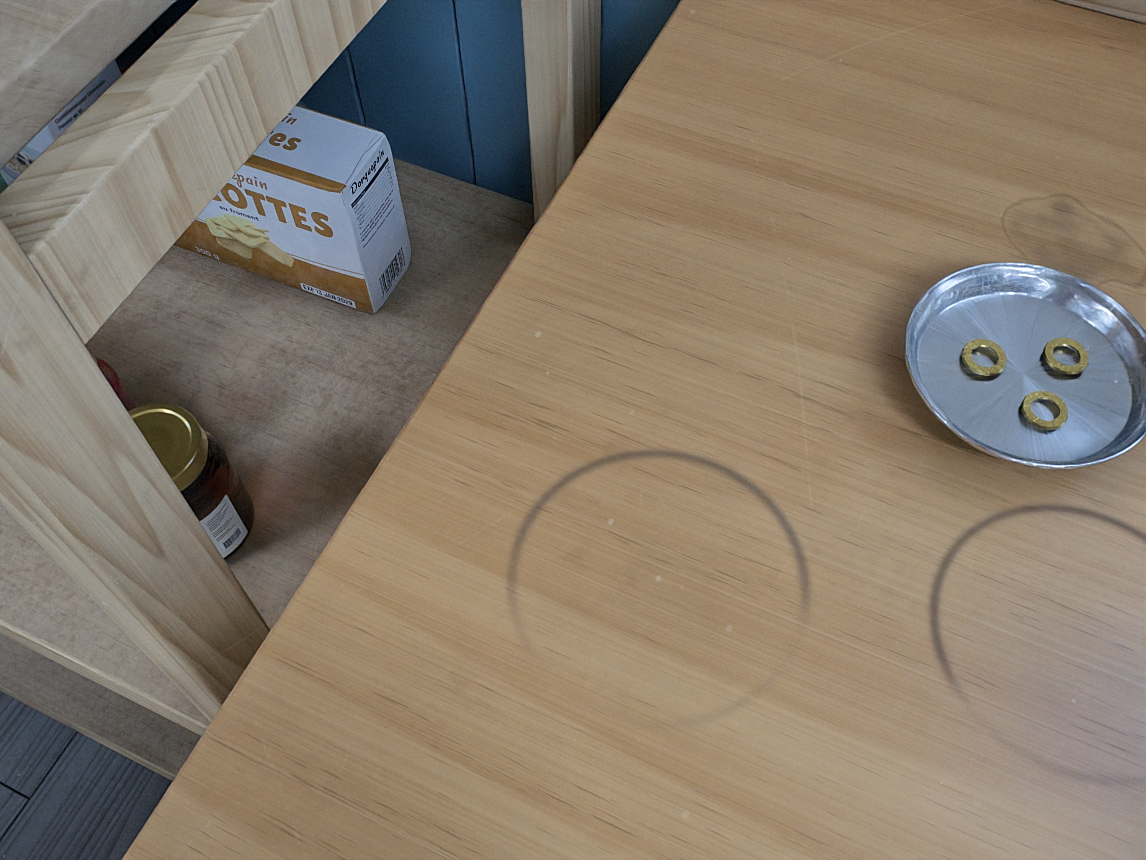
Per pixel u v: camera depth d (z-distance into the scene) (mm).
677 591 363
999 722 338
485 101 803
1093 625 355
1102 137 477
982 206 455
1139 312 424
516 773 331
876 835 320
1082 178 463
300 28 398
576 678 347
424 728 339
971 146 474
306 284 785
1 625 660
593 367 413
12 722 1155
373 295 767
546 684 346
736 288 433
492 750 335
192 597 465
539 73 672
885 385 407
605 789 328
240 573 675
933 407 375
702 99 492
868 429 396
